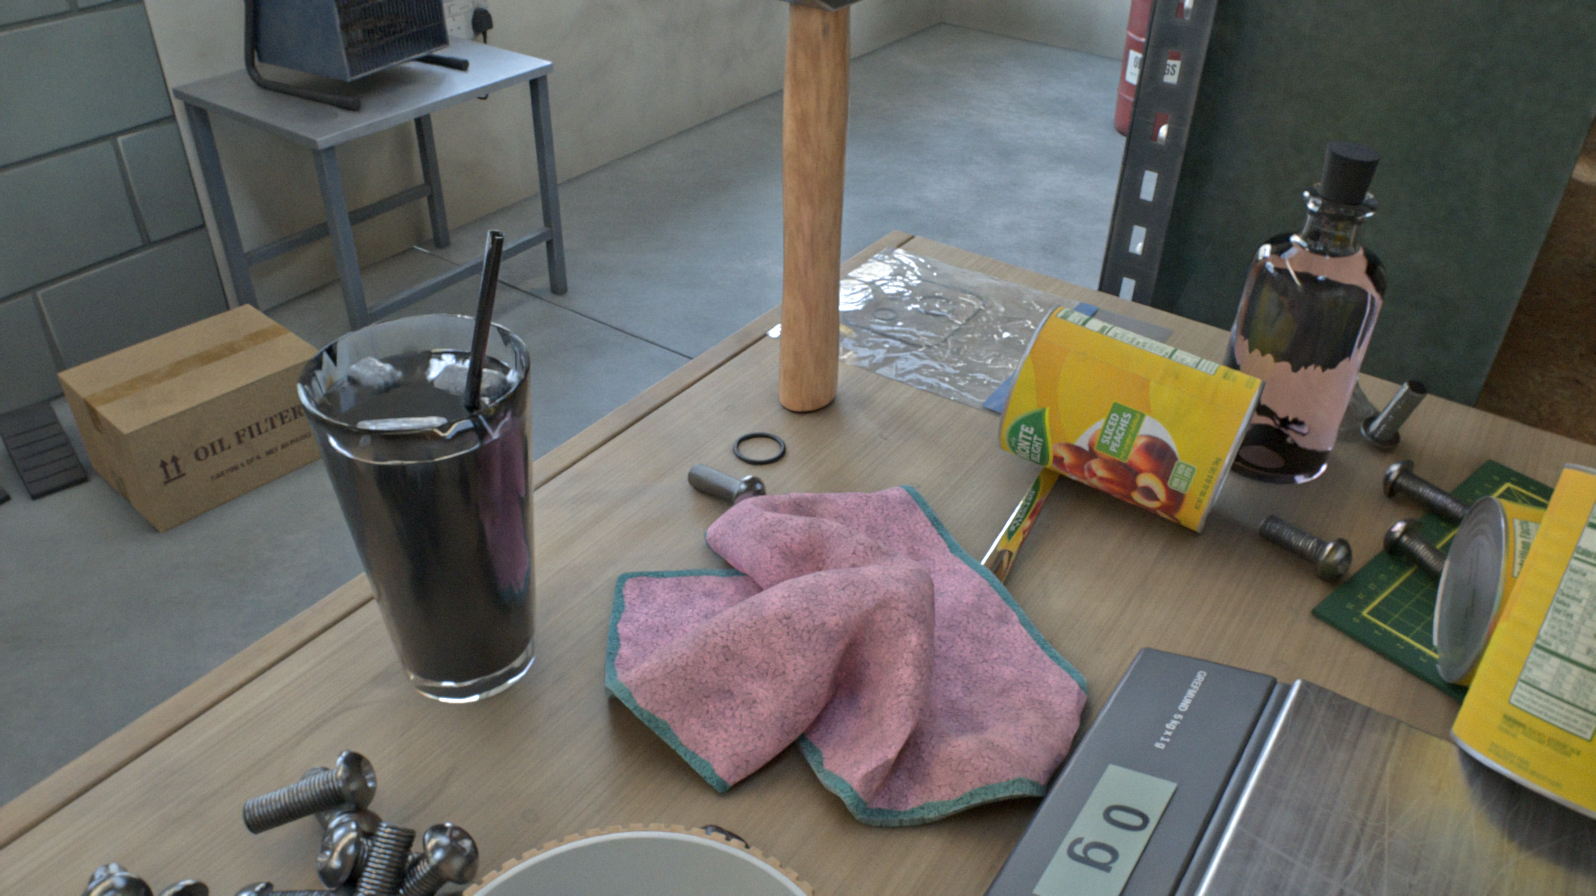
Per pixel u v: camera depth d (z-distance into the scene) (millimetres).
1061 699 443
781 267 2758
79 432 2117
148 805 401
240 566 1832
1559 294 946
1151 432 510
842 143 543
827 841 399
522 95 2915
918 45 4313
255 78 2149
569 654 468
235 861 384
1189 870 358
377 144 2607
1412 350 734
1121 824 377
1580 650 356
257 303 2416
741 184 3167
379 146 2613
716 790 415
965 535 538
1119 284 782
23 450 1977
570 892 272
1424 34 650
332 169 2005
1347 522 555
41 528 1891
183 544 1870
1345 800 369
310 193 2507
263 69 2248
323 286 2611
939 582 501
